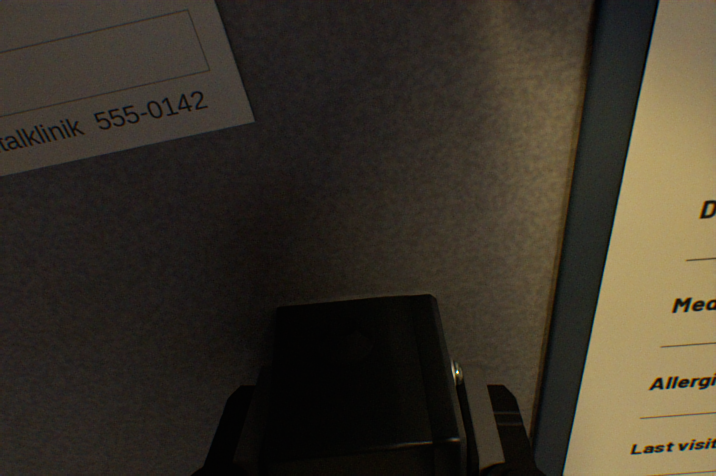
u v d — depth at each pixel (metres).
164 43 0.120
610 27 0.120
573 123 0.135
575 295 0.158
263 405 0.147
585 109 0.130
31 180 0.135
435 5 0.119
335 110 0.130
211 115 0.128
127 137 0.130
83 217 0.141
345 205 0.143
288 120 0.131
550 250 0.153
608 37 0.121
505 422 0.146
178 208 0.141
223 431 0.145
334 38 0.122
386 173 0.139
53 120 0.127
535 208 0.146
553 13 0.121
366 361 0.140
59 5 0.115
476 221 0.147
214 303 0.157
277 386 0.136
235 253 0.149
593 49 0.124
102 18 0.117
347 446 0.123
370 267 0.153
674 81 0.126
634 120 0.131
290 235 0.147
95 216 0.141
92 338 0.161
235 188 0.139
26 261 0.147
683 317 0.163
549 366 0.171
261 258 0.150
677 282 0.156
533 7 0.121
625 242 0.148
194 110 0.128
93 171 0.135
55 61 0.121
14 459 0.186
